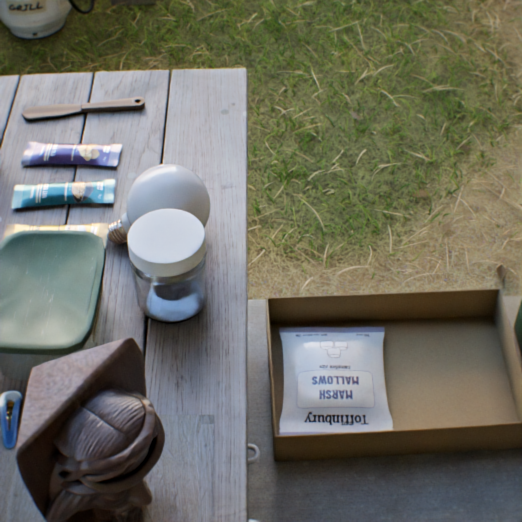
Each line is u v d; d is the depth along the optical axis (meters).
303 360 1.752
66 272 1.034
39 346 0.964
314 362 1.744
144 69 2.422
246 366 1.038
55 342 0.968
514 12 2.610
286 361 1.771
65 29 2.557
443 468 1.639
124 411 0.796
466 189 2.117
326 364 1.739
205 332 1.068
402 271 1.956
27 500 0.924
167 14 2.582
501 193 2.108
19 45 2.510
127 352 0.831
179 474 0.946
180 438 0.975
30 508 0.918
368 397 1.700
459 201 2.093
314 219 2.056
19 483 0.937
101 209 1.201
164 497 0.928
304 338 1.794
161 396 1.011
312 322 1.855
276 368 1.784
